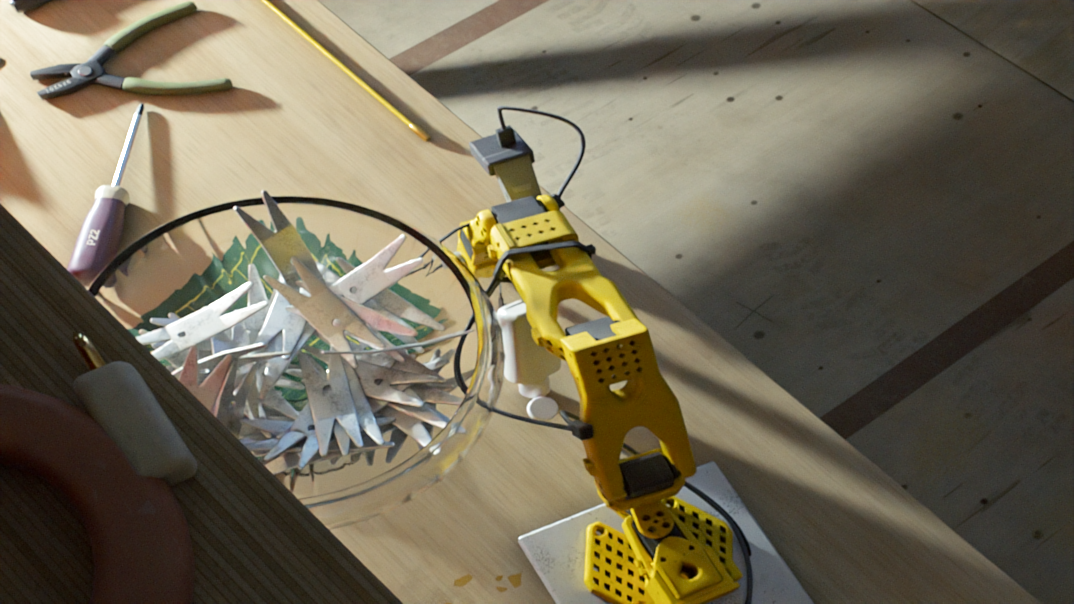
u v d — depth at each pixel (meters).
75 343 0.559
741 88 2.179
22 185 1.165
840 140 2.141
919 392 1.953
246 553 0.538
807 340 1.984
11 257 0.592
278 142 1.193
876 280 2.032
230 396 0.923
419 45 2.195
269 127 1.199
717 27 2.231
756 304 2.008
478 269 1.038
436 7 2.231
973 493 1.888
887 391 1.952
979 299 2.024
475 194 1.176
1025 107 2.181
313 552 0.539
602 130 2.135
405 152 1.193
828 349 1.979
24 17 1.244
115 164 1.178
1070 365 1.980
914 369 1.969
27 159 1.177
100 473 0.524
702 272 2.028
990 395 1.955
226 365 0.912
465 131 1.204
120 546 0.512
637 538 0.969
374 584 0.534
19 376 0.568
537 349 1.053
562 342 0.876
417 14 2.223
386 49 2.190
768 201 2.087
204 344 0.962
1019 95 2.191
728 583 0.945
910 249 2.058
